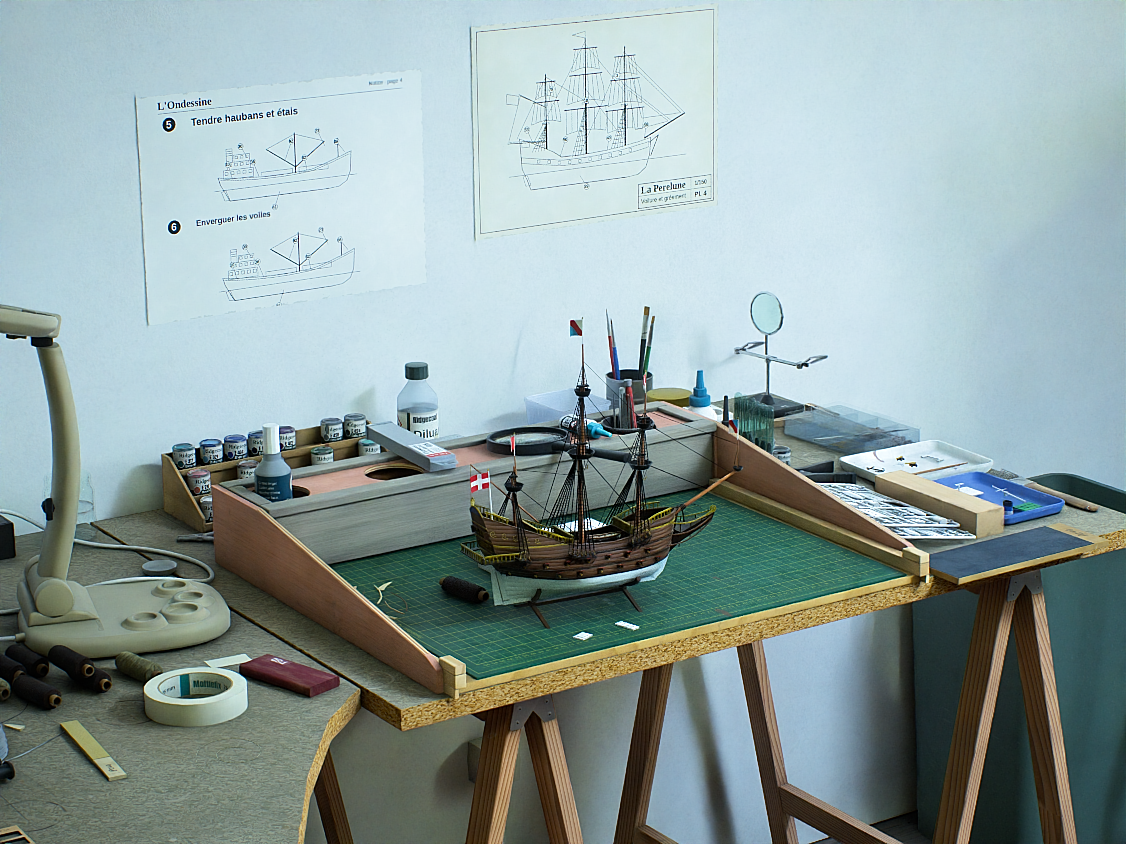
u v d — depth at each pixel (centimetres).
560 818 307.3
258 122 352.2
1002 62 422.5
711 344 402.5
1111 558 411.2
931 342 427.1
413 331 372.7
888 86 410.6
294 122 355.2
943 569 324.3
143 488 354.8
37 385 343.1
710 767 420.8
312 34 353.9
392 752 386.4
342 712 286.1
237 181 352.4
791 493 342.8
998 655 340.5
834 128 406.5
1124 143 441.2
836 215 410.5
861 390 421.1
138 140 343.3
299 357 363.6
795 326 410.8
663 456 350.9
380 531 329.5
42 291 340.6
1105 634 414.8
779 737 412.0
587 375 391.0
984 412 436.9
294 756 273.1
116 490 352.6
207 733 279.3
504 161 374.8
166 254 349.0
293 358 363.1
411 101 364.3
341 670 296.4
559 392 388.9
